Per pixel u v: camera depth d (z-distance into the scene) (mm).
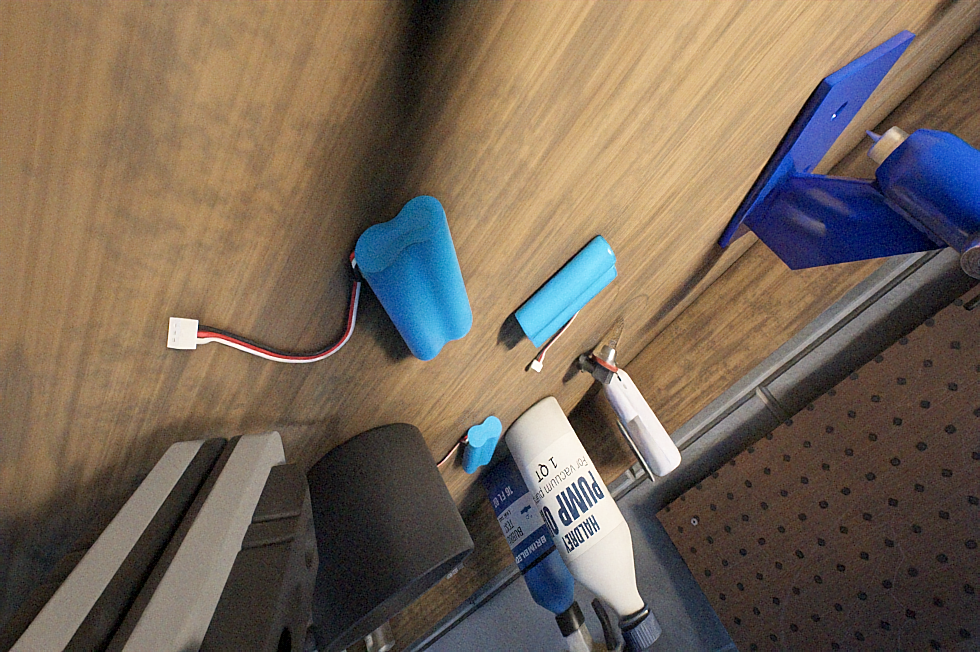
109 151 88
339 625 203
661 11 147
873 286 436
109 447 147
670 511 524
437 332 183
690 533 508
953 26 332
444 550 223
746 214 349
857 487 414
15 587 172
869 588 403
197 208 106
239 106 95
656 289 387
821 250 340
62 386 120
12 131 78
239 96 94
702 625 513
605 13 134
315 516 231
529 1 117
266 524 54
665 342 530
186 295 122
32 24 70
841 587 416
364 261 135
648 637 347
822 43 230
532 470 415
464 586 717
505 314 248
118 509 55
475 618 744
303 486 60
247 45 88
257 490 57
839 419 426
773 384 484
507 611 701
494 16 114
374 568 208
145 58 81
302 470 63
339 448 242
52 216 90
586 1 127
